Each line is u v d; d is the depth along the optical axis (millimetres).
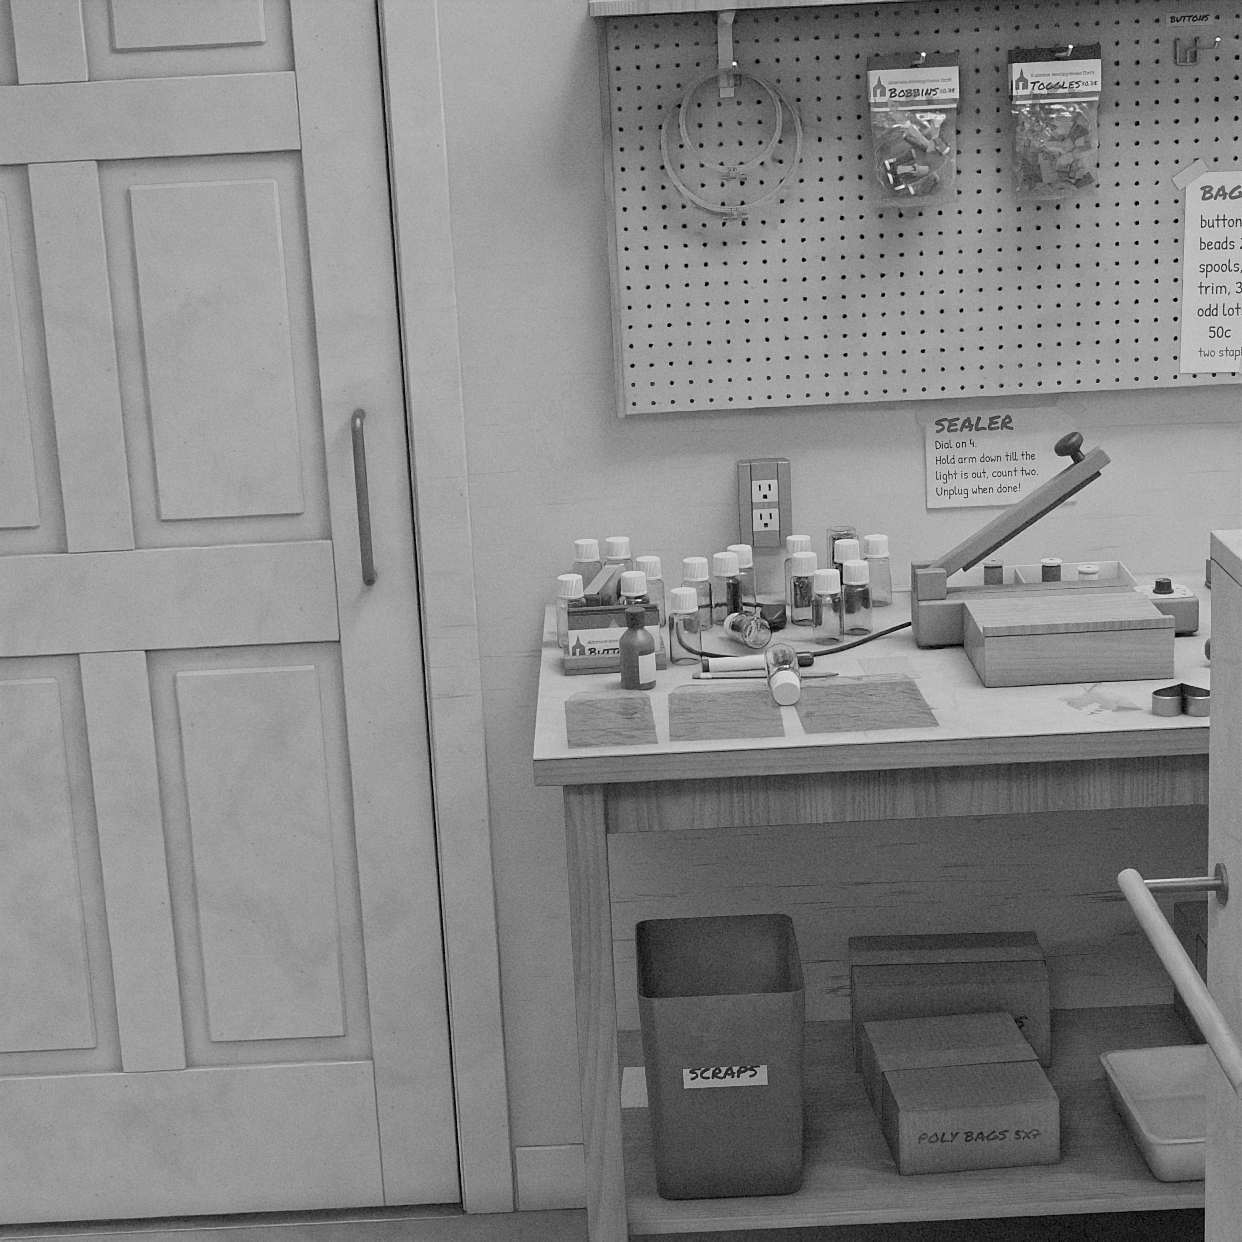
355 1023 3610
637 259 3289
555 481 3403
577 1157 3637
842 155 3258
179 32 3260
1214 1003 1484
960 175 3265
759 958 3257
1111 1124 3219
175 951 3578
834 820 2841
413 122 3269
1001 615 3015
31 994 3590
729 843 3532
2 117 3280
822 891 3551
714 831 3528
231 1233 3640
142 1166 3652
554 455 3394
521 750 3497
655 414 3381
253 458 3399
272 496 3412
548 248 3325
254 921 3564
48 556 3426
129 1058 3610
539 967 3577
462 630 3439
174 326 3354
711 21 3215
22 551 3435
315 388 3382
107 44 3269
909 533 3423
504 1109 3616
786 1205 3053
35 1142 3641
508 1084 3621
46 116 3280
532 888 3547
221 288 3342
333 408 3378
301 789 3516
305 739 3498
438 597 3427
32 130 3285
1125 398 3379
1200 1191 3036
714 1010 3002
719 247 3286
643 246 3285
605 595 3232
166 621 3450
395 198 3296
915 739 2765
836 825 3527
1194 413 3385
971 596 3113
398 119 3268
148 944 3567
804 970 3580
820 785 2831
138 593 3440
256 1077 3618
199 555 3427
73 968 3580
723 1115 3042
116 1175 3655
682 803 2835
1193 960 3422
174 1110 3630
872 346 3320
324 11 3250
